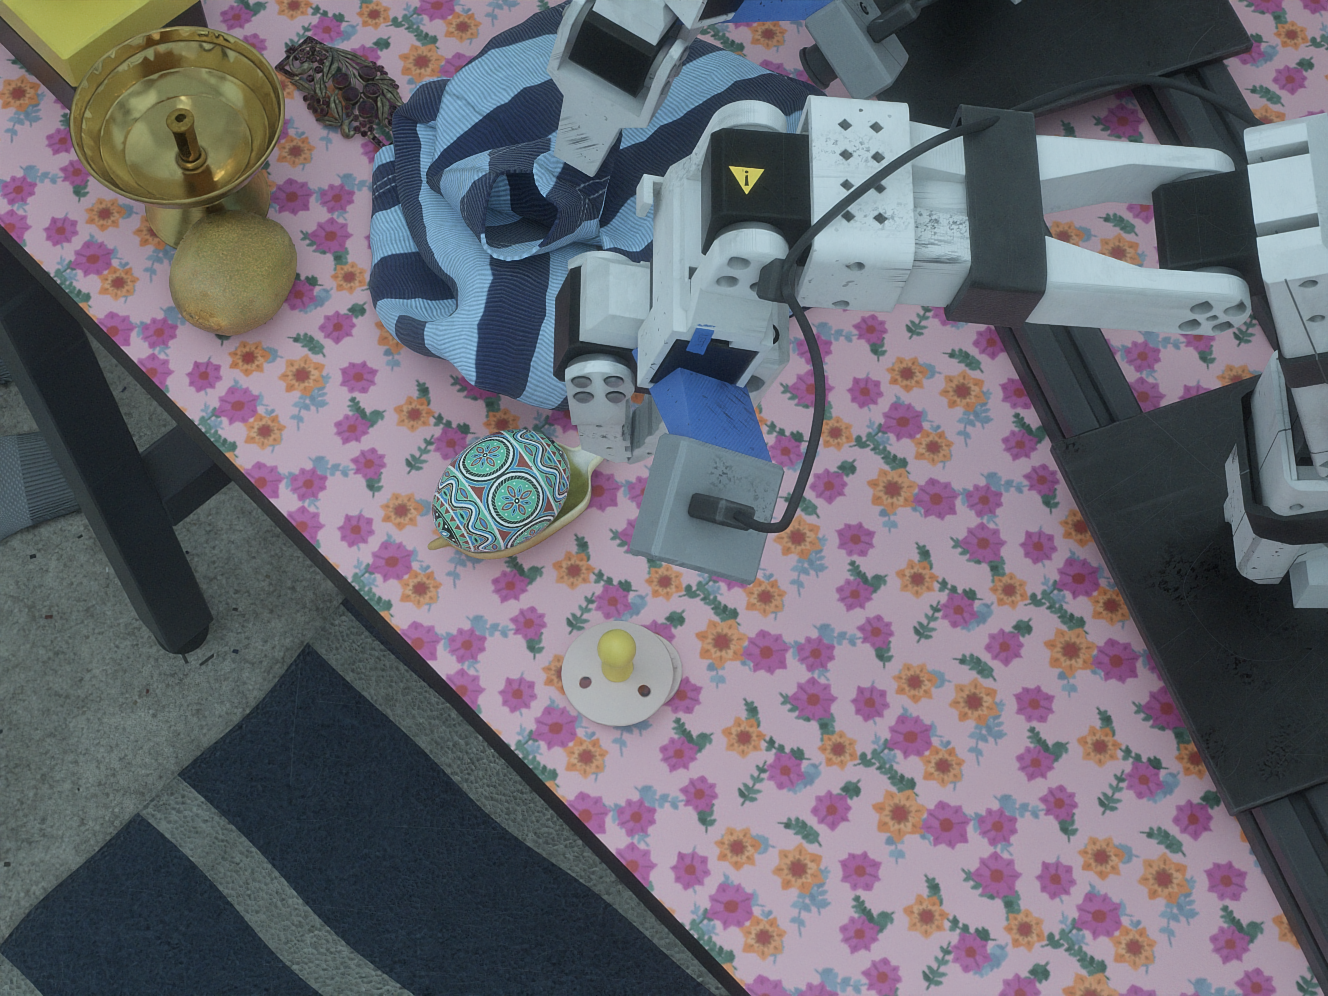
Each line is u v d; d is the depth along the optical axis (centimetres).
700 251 65.7
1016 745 86.9
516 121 94.3
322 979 156.7
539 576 89.8
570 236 89.4
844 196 62.7
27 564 170.7
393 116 96.4
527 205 92.2
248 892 159.2
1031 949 83.5
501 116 94.4
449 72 100.1
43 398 130.0
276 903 159.0
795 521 90.9
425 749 163.9
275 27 101.0
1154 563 86.2
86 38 94.1
